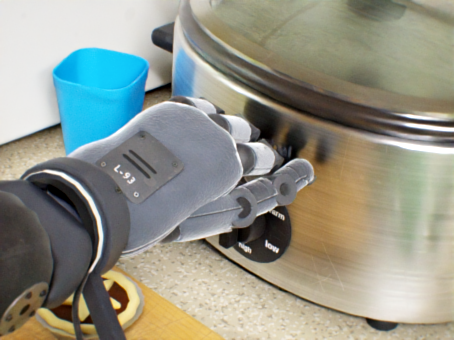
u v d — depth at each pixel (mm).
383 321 729
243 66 692
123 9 913
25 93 877
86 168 550
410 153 647
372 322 732
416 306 704
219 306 744
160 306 712
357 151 657
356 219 680
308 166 656
